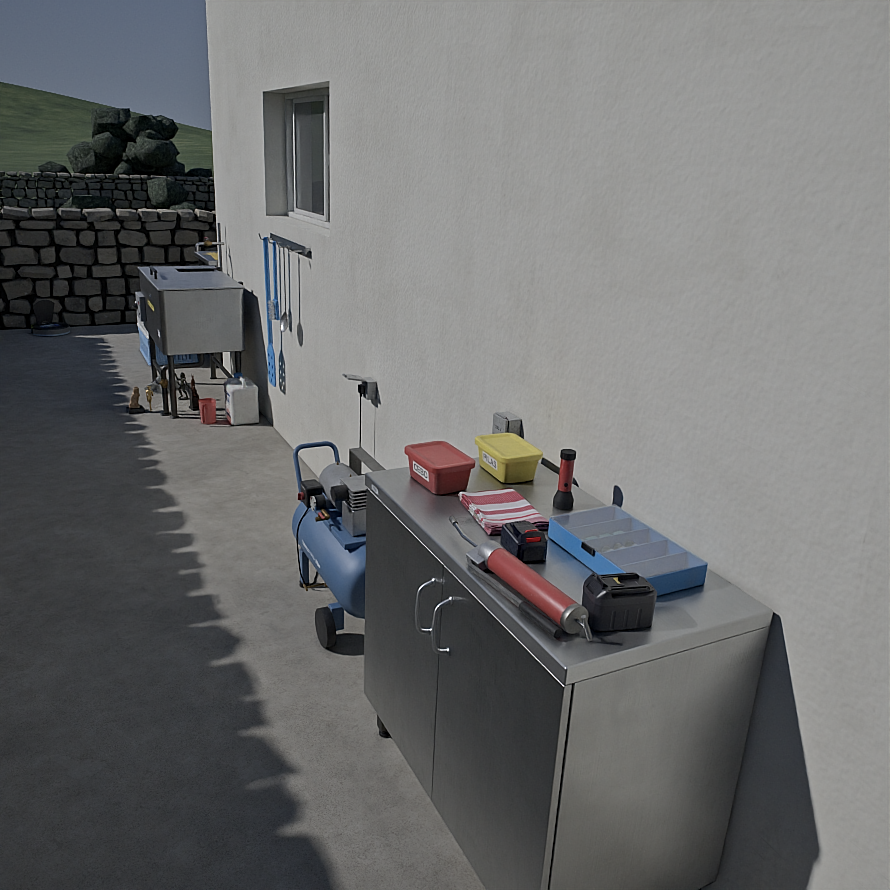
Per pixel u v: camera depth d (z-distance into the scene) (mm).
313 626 3155
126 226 7873
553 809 1578
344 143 3626
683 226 1811
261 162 4901
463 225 2723
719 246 1724
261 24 4575
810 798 1671
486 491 2161
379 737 2576
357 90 3421
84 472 4492
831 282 1491
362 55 3331
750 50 1595
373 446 3728
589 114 2063
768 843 1791
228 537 3832
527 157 2335
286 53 4227
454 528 1976
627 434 2070
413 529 2018
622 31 1918
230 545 3757
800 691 1663
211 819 2234
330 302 4044
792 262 1563
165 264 8152
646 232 1922
